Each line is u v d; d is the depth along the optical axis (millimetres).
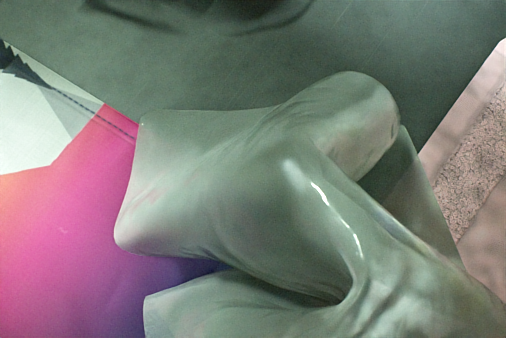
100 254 417
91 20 460
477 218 426
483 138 440
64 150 434
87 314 407
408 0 470
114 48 455
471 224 424
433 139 439
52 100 443
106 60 453
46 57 452
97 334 404
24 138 435
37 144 434
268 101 447
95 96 446
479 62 459
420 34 463
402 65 457
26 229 420
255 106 446
